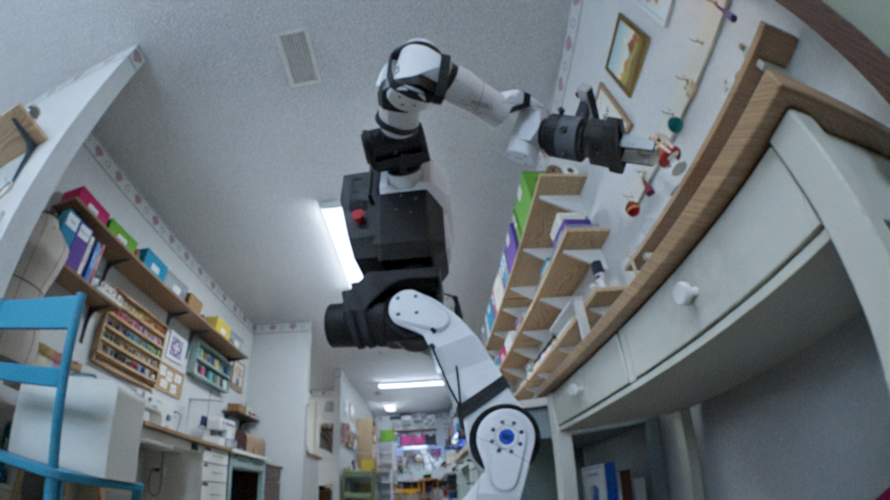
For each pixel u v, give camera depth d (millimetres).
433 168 950
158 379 2506
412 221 907
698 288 370
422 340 858
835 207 149
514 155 693
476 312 4186
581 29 1271
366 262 949
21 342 1058
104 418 850
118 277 2164
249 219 2748
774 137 204
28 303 788
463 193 2539
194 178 2329
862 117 143
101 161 1951
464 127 2038
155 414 2045
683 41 697
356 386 6800
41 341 1500
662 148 467
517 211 2084
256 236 2936
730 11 476
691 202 335
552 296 1938
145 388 2345
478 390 748
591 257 1520
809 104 163
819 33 150
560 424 915
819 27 146
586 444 1579
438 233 905
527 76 1697
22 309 782
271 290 3707
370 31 1518
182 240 2930
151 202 2493
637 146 508
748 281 279
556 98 1746
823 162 152
